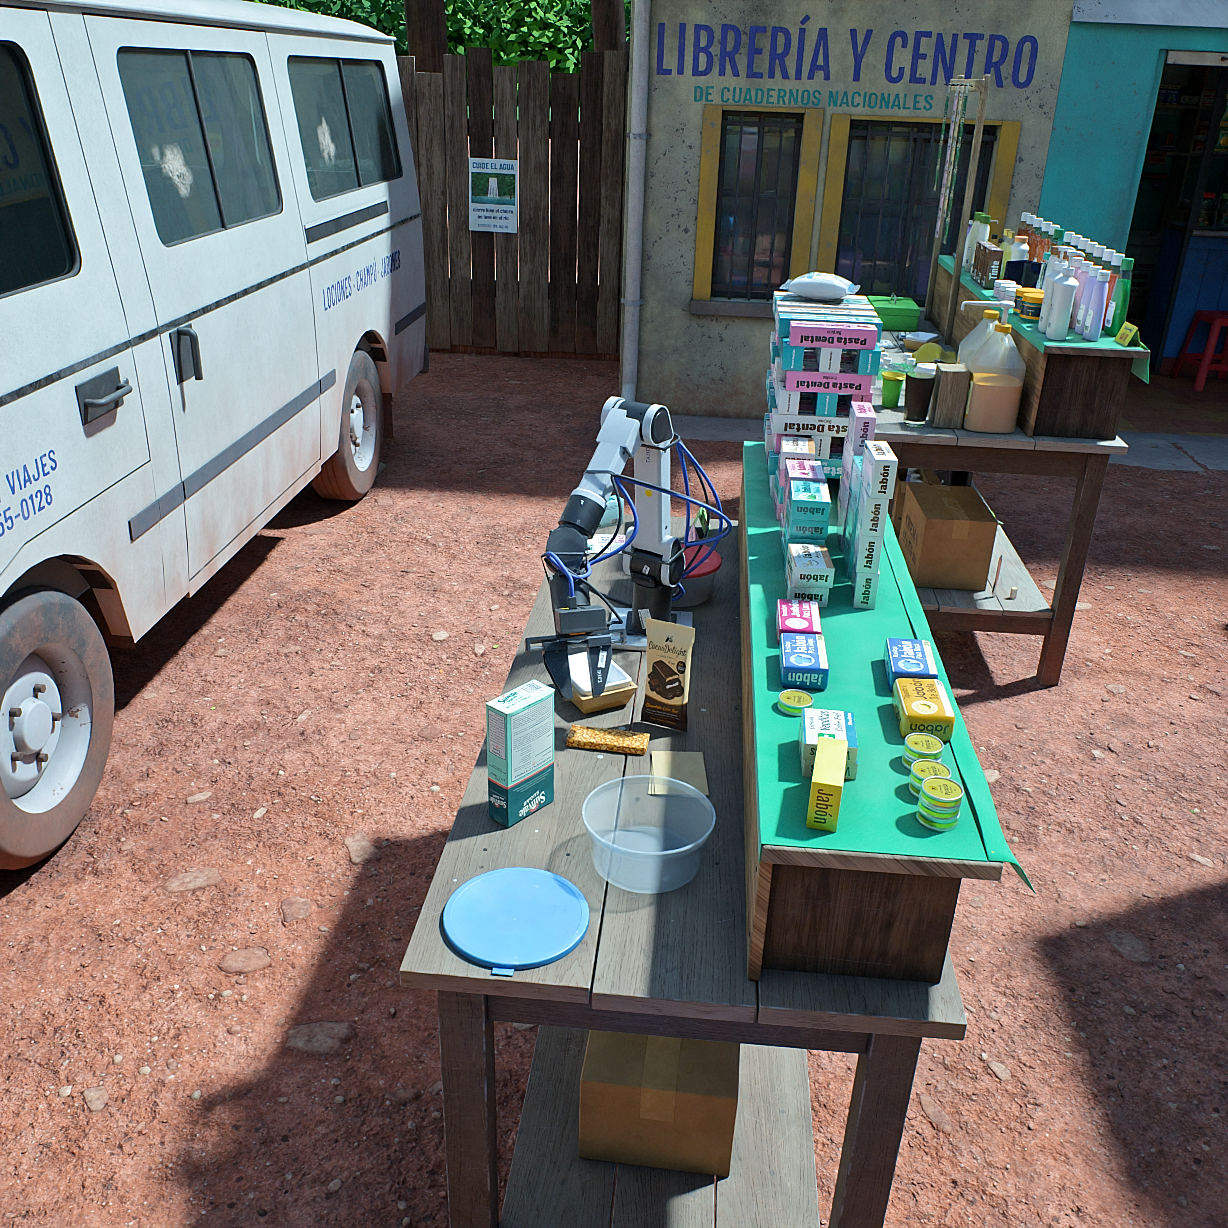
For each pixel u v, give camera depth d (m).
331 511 4.671
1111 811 2.887
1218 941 2.451
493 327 7.221
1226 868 2.685
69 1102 1.979
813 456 1.955
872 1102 1.315
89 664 2.661
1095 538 4.646
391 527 4.526
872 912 1.219
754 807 1.324
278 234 3.593
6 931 2.365
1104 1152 1.950
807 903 1.222
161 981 2.251
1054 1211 1.845
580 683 1.805
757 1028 1.304
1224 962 2.393
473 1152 1.414
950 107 5.374
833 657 1.542
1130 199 5.501
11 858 2.403
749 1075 1.784
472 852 1.443
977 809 1.217
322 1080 2.047
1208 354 6.945
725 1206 1.573
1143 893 2.594
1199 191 6.907
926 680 1.407
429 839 2.699
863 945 1.240
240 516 3.444
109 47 2.639
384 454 5.368
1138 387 7.067
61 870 2.555
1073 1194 1.873
